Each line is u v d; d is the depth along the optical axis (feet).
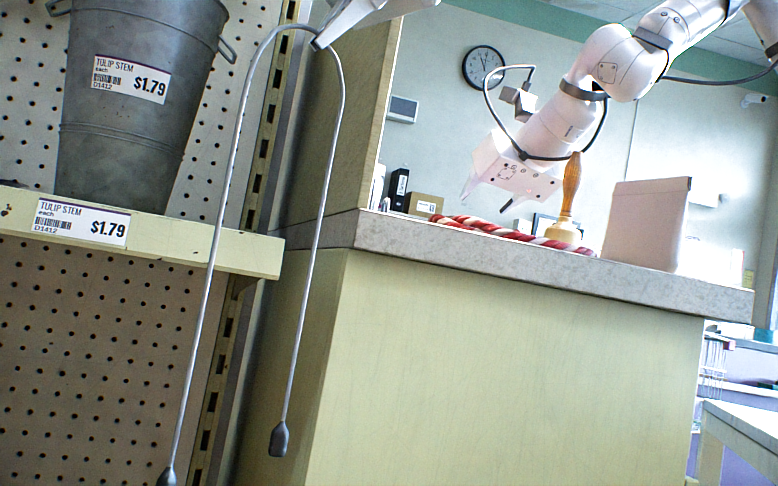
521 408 2.259
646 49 3.290
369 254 2.142
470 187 3.684
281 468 2.426
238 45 3.312
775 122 19.867
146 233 1.914
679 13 3.205
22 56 3.069
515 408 2.253
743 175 19.539
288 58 3.386
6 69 3.051
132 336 3.145
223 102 3.284
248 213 3.433
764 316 19.029
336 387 2.101
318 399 2.108
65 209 1.867
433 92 17.222
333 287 2.214
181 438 3.187
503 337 2.251
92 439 3.242
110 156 2.290
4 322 3.164
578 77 3.247
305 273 2.733
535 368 2.277
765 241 19.480
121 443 3.120
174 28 2.333
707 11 3.243
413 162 17.024
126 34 2.282
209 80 3.271
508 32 17.811
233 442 3.764
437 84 17.257
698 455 3.831
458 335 2.210
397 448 2.145
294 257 3.066
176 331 3.195
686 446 2.413
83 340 3.092
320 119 3.127
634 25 18.590
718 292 2.411
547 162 3.461
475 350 2.224
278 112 3.364
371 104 2.209
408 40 17.093
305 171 3.251
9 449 3.007
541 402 2.278
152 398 3.159
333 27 1.819
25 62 3.071
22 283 3.038
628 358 2.368
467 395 2.211
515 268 2.216
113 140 2.290
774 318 18.860
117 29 2.281
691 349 2.433
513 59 17.825
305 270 2.746
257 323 3.817
